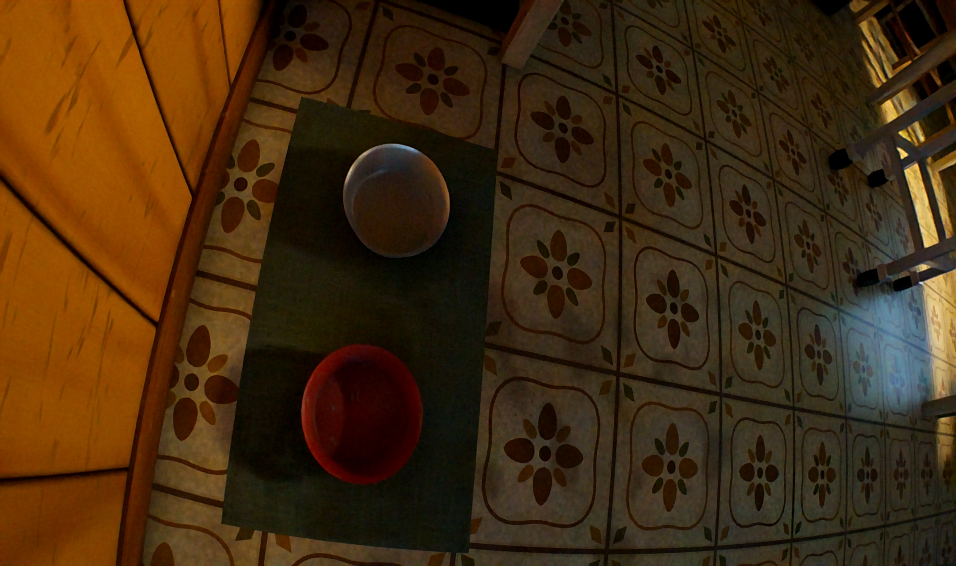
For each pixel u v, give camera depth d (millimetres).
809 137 1077
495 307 650
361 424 550
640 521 640
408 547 536
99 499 338
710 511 684
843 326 932
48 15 175
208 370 513
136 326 393
